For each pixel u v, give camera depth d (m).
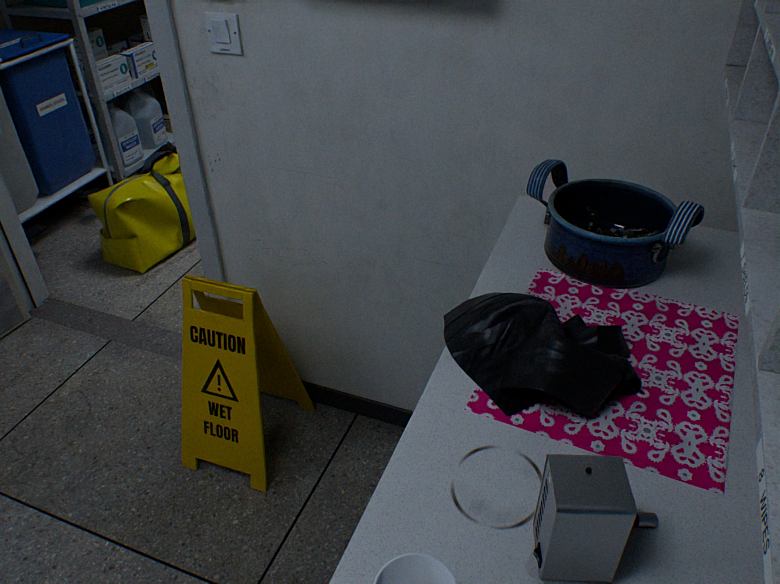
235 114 1.577
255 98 1.529
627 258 1.015
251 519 1.738
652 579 0.650
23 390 2.146
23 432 1.996
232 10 1.420
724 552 0.672
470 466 0.770
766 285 0.498
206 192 1.748
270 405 2.079
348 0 1.311
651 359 0.914
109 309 2.502
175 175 2.758
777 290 0.493
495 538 0.692
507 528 0.701
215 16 1.434
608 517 0.577
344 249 1.692
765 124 0.761
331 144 1.523
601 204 1.180
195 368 1.733
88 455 1.921
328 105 1.467
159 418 2.039
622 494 0.586
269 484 1.830
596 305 1.017
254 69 1.485
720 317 0.987
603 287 1.055
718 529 0.694
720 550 0.674
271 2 1.375
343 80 1.417
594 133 1.278
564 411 0.837
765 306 0.477
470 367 0.905
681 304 1.015
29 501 1.789
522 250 1.151
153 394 2.125
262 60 1.464
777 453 0.366
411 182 1.501
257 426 1.730
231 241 1.832
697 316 0.990
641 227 1.161
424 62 1.326
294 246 1.752
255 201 1.713
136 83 3.146
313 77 1.441
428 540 0.691
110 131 3.049
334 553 1.654
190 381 1.755
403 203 1.542
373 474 1.854
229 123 1.599
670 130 1.220
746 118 0.767
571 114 1.274
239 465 1.802
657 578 0.650
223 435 1.783
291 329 1.948
